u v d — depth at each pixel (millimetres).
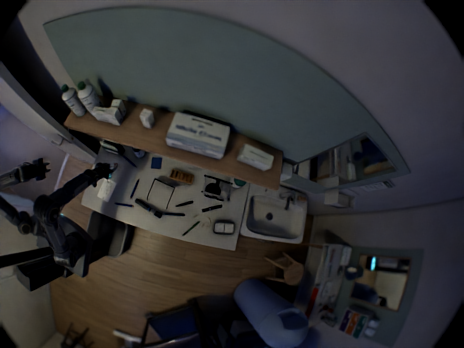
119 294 1295
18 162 1023
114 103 447
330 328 1077
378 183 668
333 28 164
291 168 779
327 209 1688
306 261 2045
